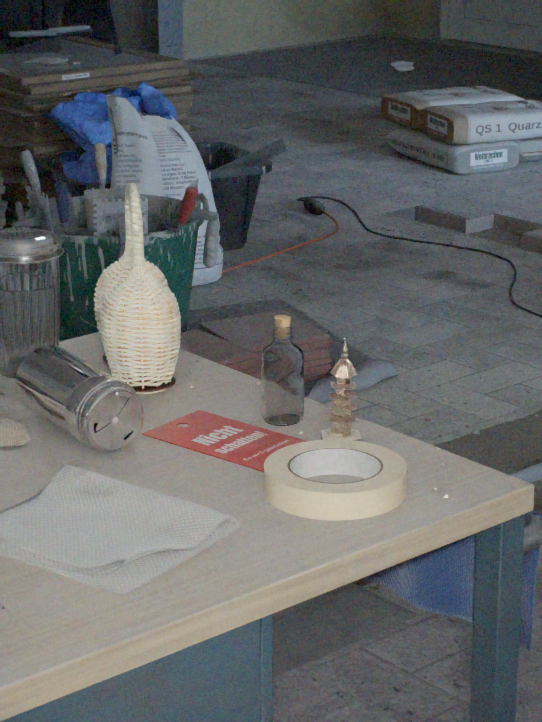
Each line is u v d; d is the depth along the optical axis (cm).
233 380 174.2
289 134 720.8
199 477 150.2
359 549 136.2
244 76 859.3
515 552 149.8
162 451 156.0
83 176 513.6
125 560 128.8
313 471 150.1
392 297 496.1
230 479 149.8
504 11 937.1
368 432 160.3
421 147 661.0
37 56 587.4
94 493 143.8
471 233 584.7
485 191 621.3
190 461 153.7
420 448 156.5
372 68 879.5
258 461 153.3
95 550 135.0
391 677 287.7
